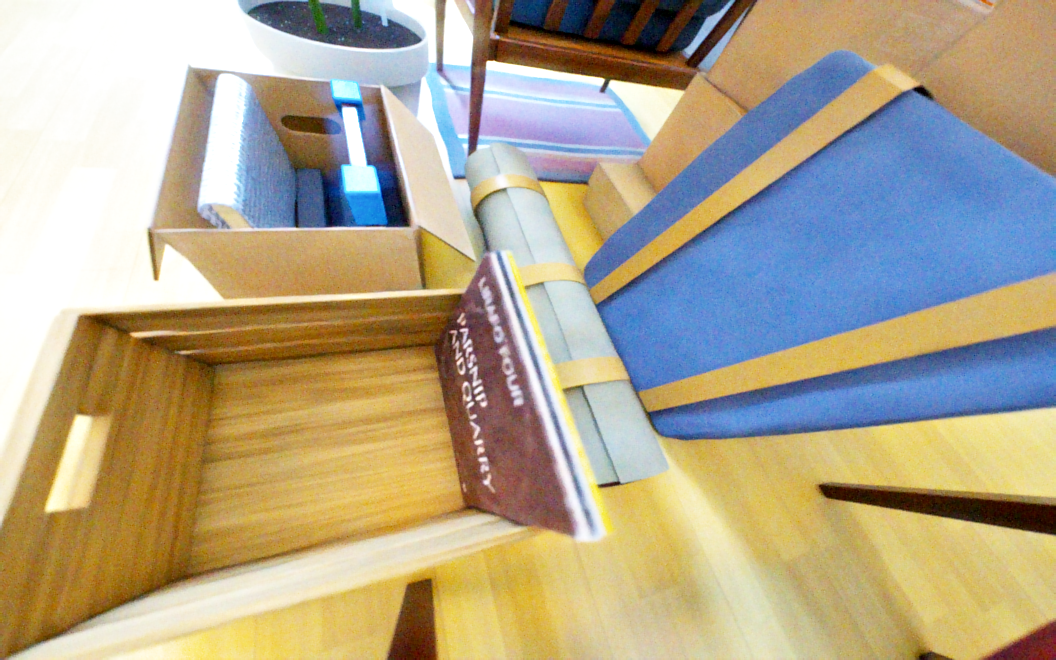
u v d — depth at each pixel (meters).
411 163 0.481
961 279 0.296
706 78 0.619
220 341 0.416
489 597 0.442
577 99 1.237
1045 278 0.258
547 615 0.445
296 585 0.257
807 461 0.654
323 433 0.480
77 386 0.295
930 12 0.384
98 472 0.300
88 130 0.692
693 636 0.468
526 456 0.280
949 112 0.323
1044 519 0.385
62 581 0.259
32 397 0.268
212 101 0.514
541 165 0.962
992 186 0.279
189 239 0.346
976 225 0.288
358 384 0.525
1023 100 0.295
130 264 0.567
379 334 0.491
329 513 0.434
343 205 0.628
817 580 0.543
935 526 0.641
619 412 0.466
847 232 0.359
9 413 0.433
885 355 0.337
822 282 0.382
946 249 0.302
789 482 0.623
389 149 0.661
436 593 0.432
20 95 0.700
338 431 0.485
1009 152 0.274
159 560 0.345
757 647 0.477
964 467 0.733
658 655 0.448
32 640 0.235
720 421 0.498
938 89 0.339
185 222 0.383
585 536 0.219
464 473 0.457
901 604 0.552
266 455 0.452
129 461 0.331
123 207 0.619
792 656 0.481
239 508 0.417
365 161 0.438
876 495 0.540
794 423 0.415
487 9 0.634
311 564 0.314
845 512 0.616
